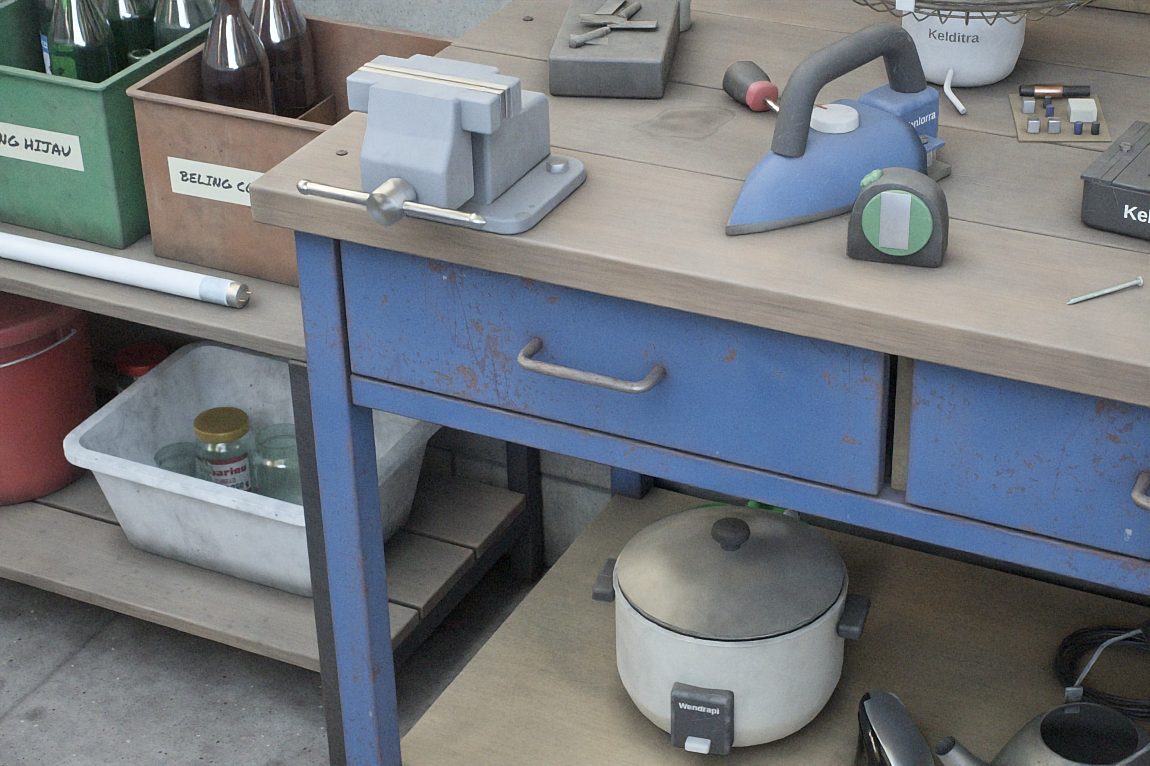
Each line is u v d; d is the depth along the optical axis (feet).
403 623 8.189
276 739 8.350
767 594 7.006
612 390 5.897
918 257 5.461
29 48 8.375
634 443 5.962
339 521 6.583
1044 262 5.481
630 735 7.347
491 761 7.252
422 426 8.446
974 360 5.233
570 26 6.611
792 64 6.637
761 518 7.355
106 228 7.808
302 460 7.418
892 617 7.874
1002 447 5.431
